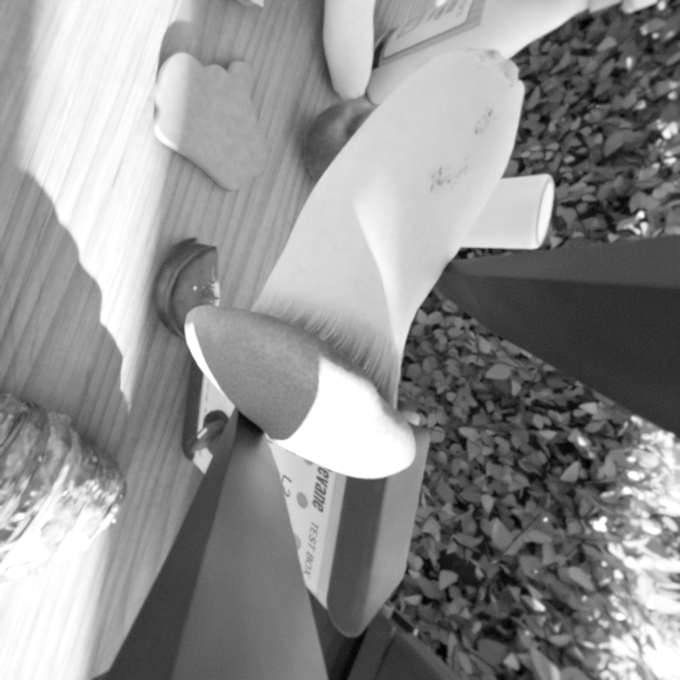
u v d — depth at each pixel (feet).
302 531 0.488
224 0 0.679
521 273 0.179
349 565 0.421
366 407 0.180
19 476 0.417
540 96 3.464
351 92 0.903
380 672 0.500
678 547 21.170
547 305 0.174
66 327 0.577
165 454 0.764
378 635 0.516
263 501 0.226
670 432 0.166
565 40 3.451
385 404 0.189
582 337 0.170
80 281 0.580
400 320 0.231
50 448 0.469
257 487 0.229
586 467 2.760
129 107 0.588
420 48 0.883
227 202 0.766
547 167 3.254
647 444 2.395
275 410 0.212
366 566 0.406
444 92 0.209
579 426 2.852
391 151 0.214
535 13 0.739
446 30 0.832
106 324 0.623
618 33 2.990
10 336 0.524
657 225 2.682
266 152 0.780
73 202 0.553
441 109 0.207
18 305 0.525
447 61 0.220
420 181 0.208
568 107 3.439
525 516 2.679
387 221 0.213
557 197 2.997
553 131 3.237
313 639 0.191
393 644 0.515
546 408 3.024
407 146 0.210
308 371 0.174
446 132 0.205
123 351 0.655
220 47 0.690
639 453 2.516
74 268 0.571
